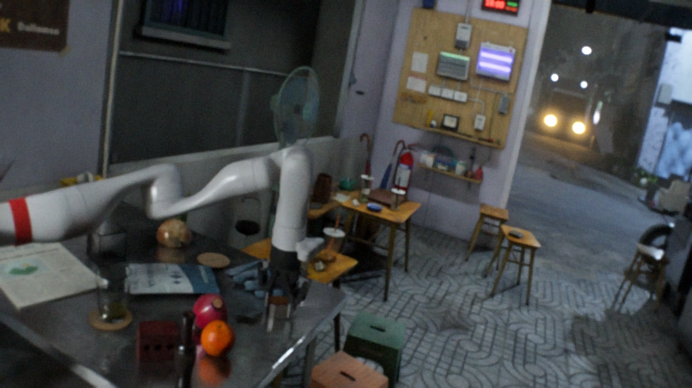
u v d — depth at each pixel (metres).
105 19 1.647
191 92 3.484
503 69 4.278
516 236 3.405
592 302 3.698
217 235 2.686
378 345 1.981
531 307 3.382
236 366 0.884
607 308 3.629
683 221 3.916
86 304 0.954
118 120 2.893
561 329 3.109
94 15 1.598
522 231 3.638
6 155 1.413
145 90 3.048
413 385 2.219
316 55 5.105
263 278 1.122
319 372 1.702
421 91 4.641
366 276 3.360
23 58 1.392
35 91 1.458
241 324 1.029
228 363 0.887
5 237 0.761
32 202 0.778
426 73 4.601
